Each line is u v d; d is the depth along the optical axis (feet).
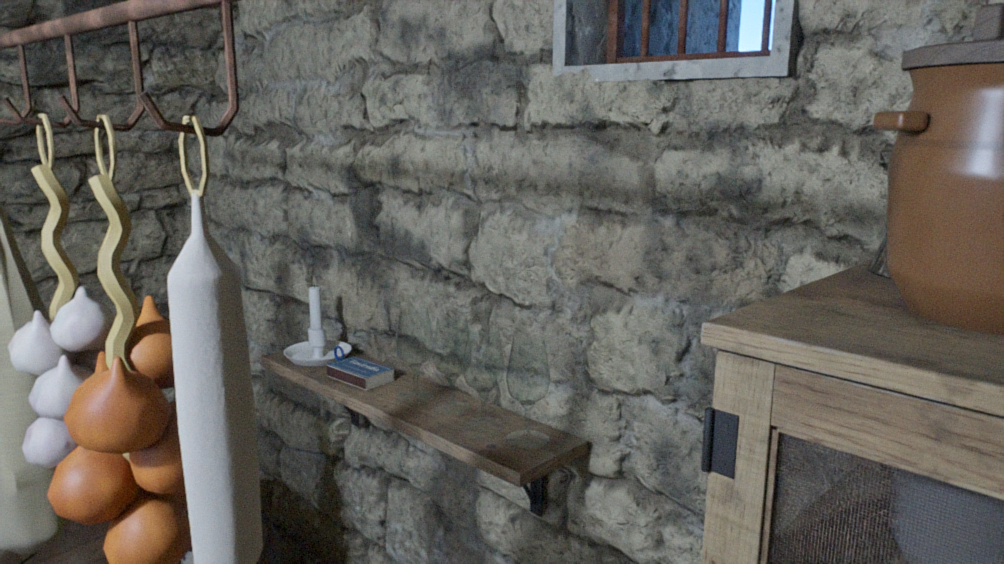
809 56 2.710
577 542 3.898
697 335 3.187
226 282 1.518
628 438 3.583
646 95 3.127
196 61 5.676
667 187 3.148
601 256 3.480
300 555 6.118
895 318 1.840
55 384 2.173
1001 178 1.582
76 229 6.063
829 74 2.624
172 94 5.875
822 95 2.654
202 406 1.536
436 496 4.659
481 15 3.802
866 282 2.233
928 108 1.734
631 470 3.619
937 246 1.715
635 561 3.606
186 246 1.516
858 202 2.620
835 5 2.590
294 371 4.571
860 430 1.594
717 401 1.825
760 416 1.751
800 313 1.882
